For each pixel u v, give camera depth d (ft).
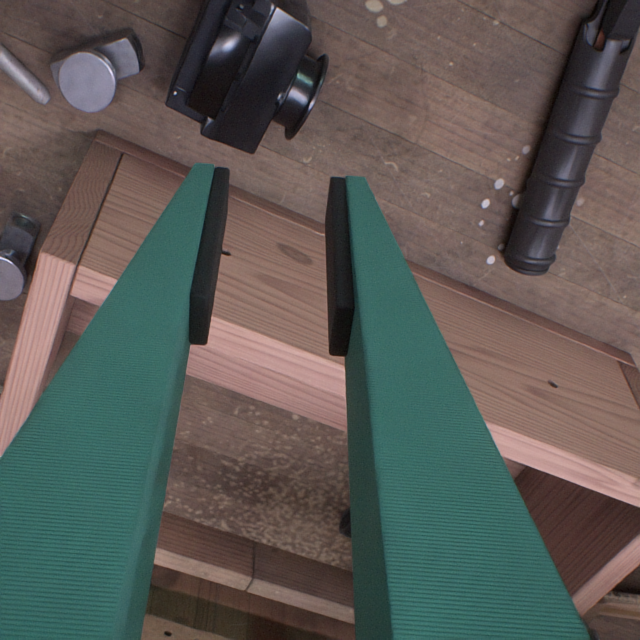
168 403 0.246
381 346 0.260
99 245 1.427
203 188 0.344
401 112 1.681
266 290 1.547
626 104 1.654
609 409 1.779
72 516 0.193
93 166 1.606
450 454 0.221
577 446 1.613
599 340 2.015
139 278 0.282
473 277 1.918
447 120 1.688
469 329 1.773
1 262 1.776
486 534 0.199
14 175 1.800
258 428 2.238
